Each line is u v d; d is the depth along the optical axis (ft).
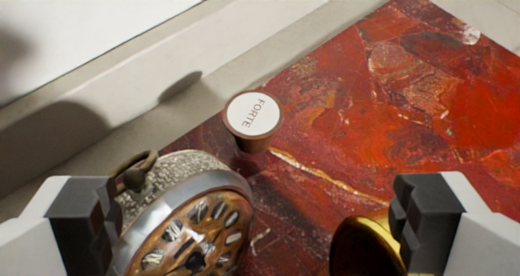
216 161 0.596
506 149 0.872
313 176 0.840
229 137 0.891
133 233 0.479
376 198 0.814
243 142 0.818
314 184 0.831
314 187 0.827
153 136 0.906
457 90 0.956
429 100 0.941
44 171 0.852
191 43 0.888
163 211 0.490
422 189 0.307
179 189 0.505
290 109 0.930
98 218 0.302
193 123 0.924
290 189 0.825
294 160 0.860
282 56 1.030
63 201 0.299
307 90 0.959
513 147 0.874
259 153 0.857
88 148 0.891
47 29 0.712
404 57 1.012
